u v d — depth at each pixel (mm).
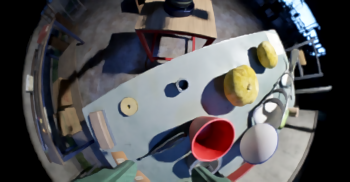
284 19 1680
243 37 307
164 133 258
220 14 1170
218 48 289
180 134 236
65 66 694
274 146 143
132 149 244
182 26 437
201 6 460
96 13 980
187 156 259
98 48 972
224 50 291
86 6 961
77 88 714
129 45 1015
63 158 173
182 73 273
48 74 665
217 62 285
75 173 480
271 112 271
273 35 345
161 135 257
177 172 252
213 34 450
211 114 274
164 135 258
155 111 260
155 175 244
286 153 321
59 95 494
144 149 249
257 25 1269
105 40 988
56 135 557
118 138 243
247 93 203
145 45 616
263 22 1325
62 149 544
